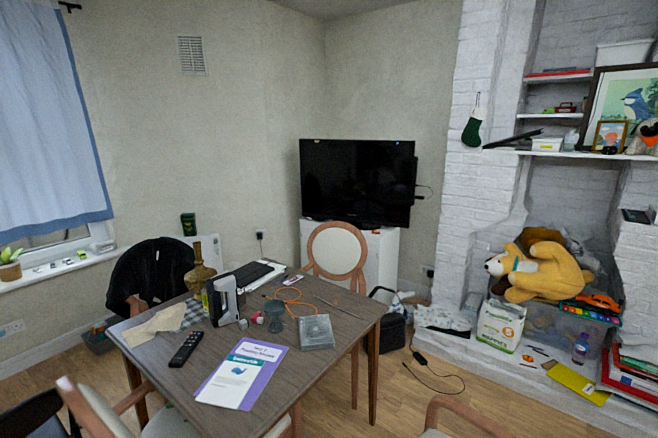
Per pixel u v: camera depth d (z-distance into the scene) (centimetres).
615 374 173.0
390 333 223.1
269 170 261.4
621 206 200.4
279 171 270.7
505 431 107.2
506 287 214.8
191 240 258.9
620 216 188.3
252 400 104.5
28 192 199.0
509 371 201.2
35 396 103.5
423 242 282.0
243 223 271.5
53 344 231.0
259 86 241.3
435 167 258.9
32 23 189.6
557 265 200.2
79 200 223.4
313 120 294.7
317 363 119.8
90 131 219.0
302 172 259.1
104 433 81.4
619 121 175.0
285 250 294.7
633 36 207.1
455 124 213.6
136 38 220.6
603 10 211.9
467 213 224.0
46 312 226.0
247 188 263.0
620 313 185.2
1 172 191.1
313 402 191.4
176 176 251.4
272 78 247.4
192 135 244.3
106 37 217.9
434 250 277.9
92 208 228.1
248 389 108.5
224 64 233.3
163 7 217.8
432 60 240.0
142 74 227.3
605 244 241.2
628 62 183.8
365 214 249.8
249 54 233.9
